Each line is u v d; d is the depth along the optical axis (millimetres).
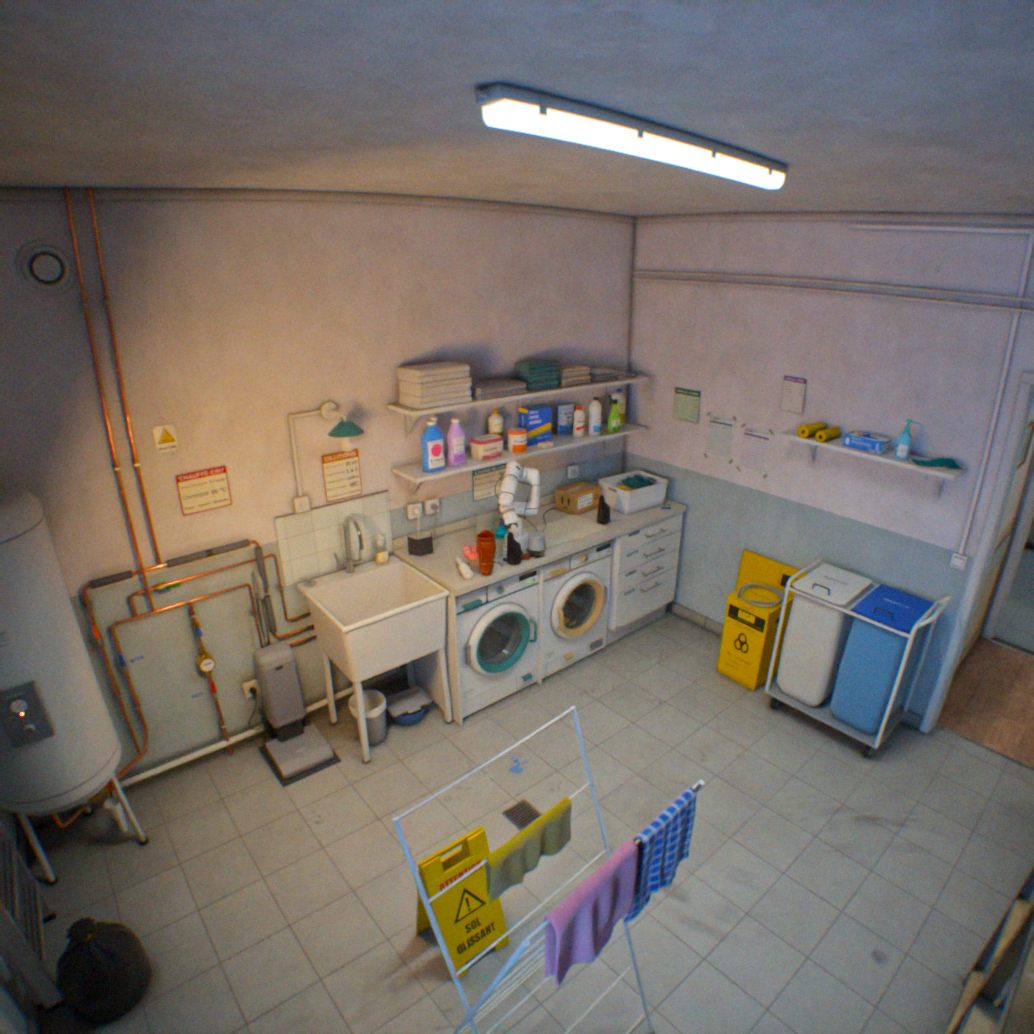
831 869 2606
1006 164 1604
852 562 3593
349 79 1167
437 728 3565
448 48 1015
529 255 3669
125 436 2542
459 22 900
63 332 2259
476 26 917
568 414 4172
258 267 2699
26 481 2322
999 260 2590
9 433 2232
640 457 4684
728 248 3675
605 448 4630
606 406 4510
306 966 2189
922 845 2686
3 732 2044
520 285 3696
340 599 3392
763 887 2544
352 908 2449
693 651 4319
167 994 2033
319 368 3052
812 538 3765
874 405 3261
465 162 2170
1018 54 877
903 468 3223
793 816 2917
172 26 848
